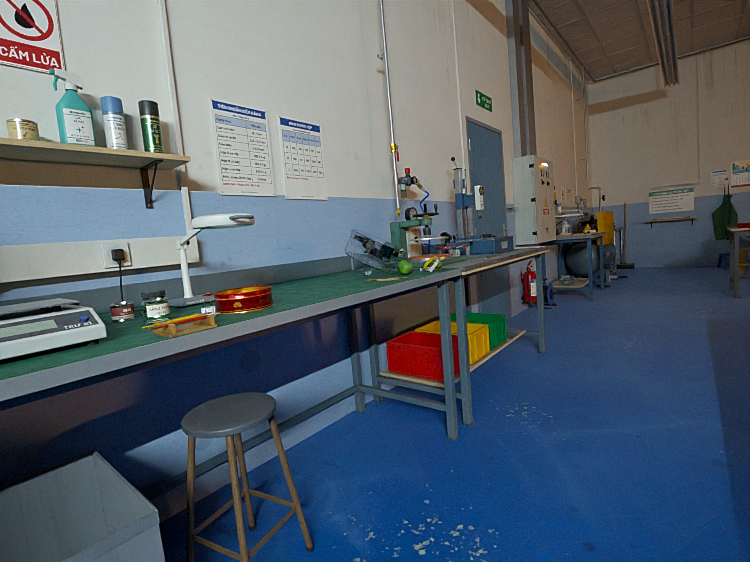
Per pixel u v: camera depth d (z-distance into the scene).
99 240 1.311
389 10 2.667
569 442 1.807
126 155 1.260
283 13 1.968
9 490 1.046
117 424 1.389
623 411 2.047
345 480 1.675
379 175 2.572
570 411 2.105
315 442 2.023
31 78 1.204
